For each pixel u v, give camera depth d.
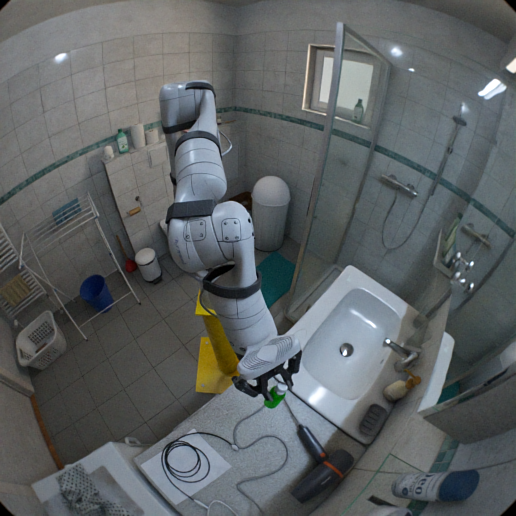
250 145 2.199
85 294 1.586
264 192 1.890
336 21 0.896
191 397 1.293
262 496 0.378
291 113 1.665
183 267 0.256
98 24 0.632
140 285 1.933
